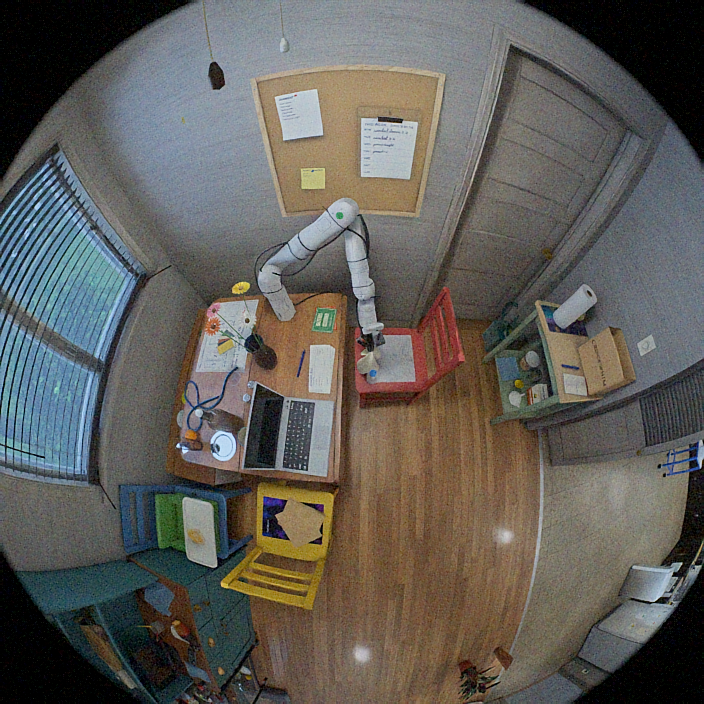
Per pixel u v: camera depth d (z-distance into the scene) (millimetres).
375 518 1507
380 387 1380
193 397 1055
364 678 864
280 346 1148
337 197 925
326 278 1488
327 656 997
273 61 312
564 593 1039
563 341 1041
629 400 808
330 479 935
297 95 463
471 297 1775
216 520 1052
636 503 1249
